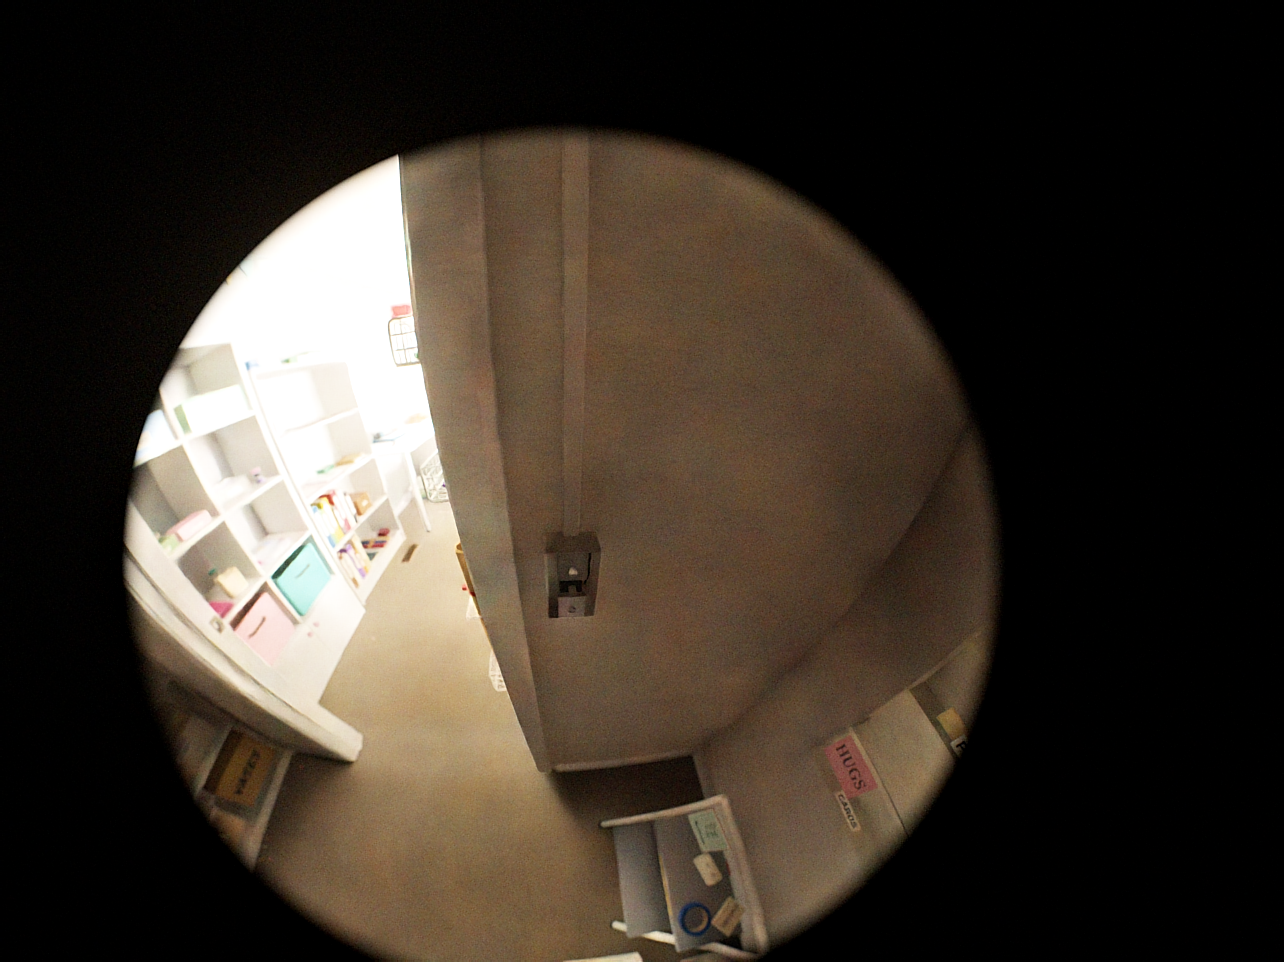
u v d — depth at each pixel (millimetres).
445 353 180
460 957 521
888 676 366
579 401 212
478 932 601
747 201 115
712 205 121
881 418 224
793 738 594
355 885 653
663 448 254
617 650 476
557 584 358
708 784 972
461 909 660
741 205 118
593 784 1060
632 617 418
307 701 859
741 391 218
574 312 169
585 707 637
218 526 815
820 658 542
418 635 1680
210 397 661
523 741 1210
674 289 166
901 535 348
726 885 474
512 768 1111
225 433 906
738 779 801
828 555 364
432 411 218
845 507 306
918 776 178
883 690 372
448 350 178
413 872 741
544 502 284
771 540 337
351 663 1482
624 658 496
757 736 741
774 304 167
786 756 607
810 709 554
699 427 241
